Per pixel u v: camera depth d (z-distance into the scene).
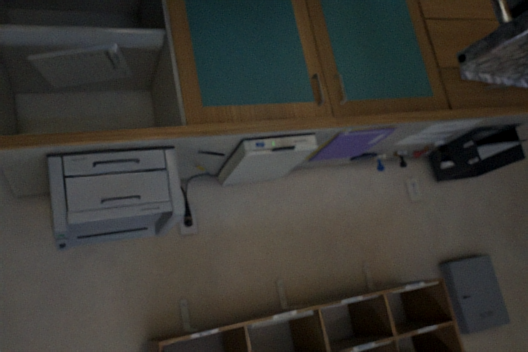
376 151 2.082
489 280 2.173
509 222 2.411
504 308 2.155
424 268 2.159
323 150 1.828
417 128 1.853
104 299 1.671
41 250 1.649
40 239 1.658
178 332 1.722
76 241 1.576
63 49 1.547
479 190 2.406
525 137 2.629
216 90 1.523
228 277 1.842
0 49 1.484
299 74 1.652
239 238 1.903
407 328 1.811
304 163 2.034
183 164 1.695
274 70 1.621
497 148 2.125
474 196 2.384
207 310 1.779
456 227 2.289
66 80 1.711
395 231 2.165
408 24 1.904
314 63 1.690
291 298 1.904
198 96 1.496
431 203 2.280
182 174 1.819
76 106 1.824
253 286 1.865
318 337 1.630
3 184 1.670
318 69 1.688
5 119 1.436
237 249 1.887
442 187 2.332
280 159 1.657
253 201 1.970
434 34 1.940
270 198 2.001
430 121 1.797
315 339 1.653
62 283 1.642
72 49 1.554
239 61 1.584
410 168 2.299
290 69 1.645
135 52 1.647
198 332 1.467
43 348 1.568
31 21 1.862
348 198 2.131
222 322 1.785
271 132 1.549
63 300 1.628
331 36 1.751
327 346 1.584
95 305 1.656
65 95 1.822
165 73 1.637
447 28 1.976
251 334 1.797
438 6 1.996
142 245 1.768
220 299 1.807
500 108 1.921
